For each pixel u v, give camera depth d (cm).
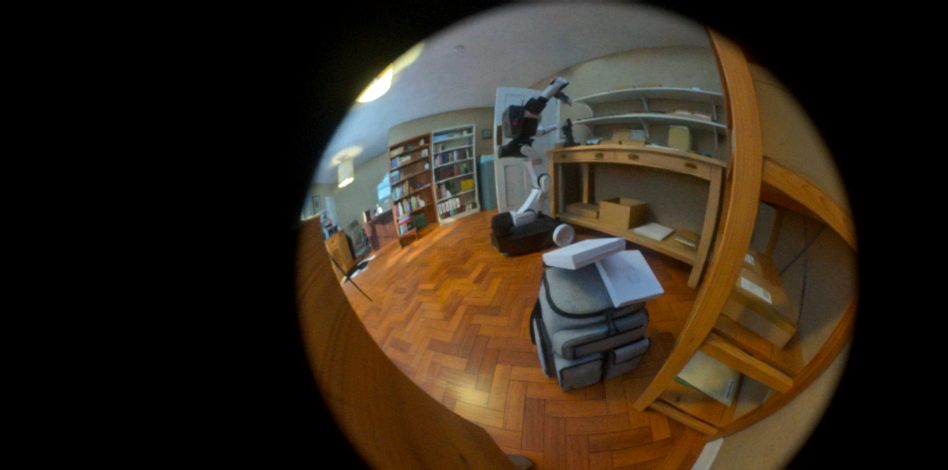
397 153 137.3
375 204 225.6
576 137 190.8
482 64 75.7
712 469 17.7
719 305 23.7
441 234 226.7
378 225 198.0
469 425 15.8
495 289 116.3
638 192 176.8
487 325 90.0
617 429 48.1
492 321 92.7
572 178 205.8
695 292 112.5
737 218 17.1
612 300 49.7
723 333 27.3
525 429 47.5
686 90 66.2
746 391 35.5
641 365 71.5
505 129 109.1
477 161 294.9
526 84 168.5
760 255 60.8
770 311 21.0
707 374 49.7
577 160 139.4
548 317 50.8
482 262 147.2
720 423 32.0
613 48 71.5
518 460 28.8
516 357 75.2
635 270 54.2
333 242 88.9
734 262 19.8
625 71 96.5
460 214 300.0
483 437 16.3
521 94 137.9
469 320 91.8
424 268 141.5
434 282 121.8
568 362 52.9
